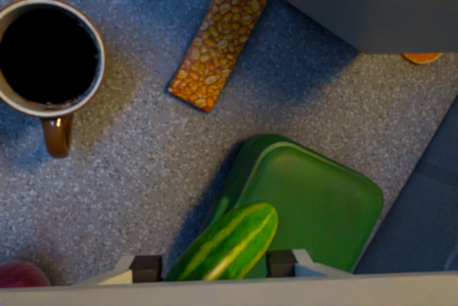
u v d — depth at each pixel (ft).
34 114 1.003
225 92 1.414
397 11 1.004
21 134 1.300
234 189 1.297
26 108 1.005
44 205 1.353
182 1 1.332
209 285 0.371
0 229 1.337
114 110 1.347
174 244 1.471
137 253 1.448
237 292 0.356
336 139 1.533
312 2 1.239
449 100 1.605
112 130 1.356
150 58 1.342
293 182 1.258
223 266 0.479
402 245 1.517
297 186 1.263
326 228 1.310
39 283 1.231
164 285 0.375
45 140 1.057
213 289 0.363
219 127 1.431
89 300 0.349
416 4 0.924
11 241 1.351
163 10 1.324
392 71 1.532
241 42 1.348
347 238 1.333
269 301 0.340
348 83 1.504
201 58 1.328
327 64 1.474
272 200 1.254
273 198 1.253
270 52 1.422
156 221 1.442
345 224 1.322
